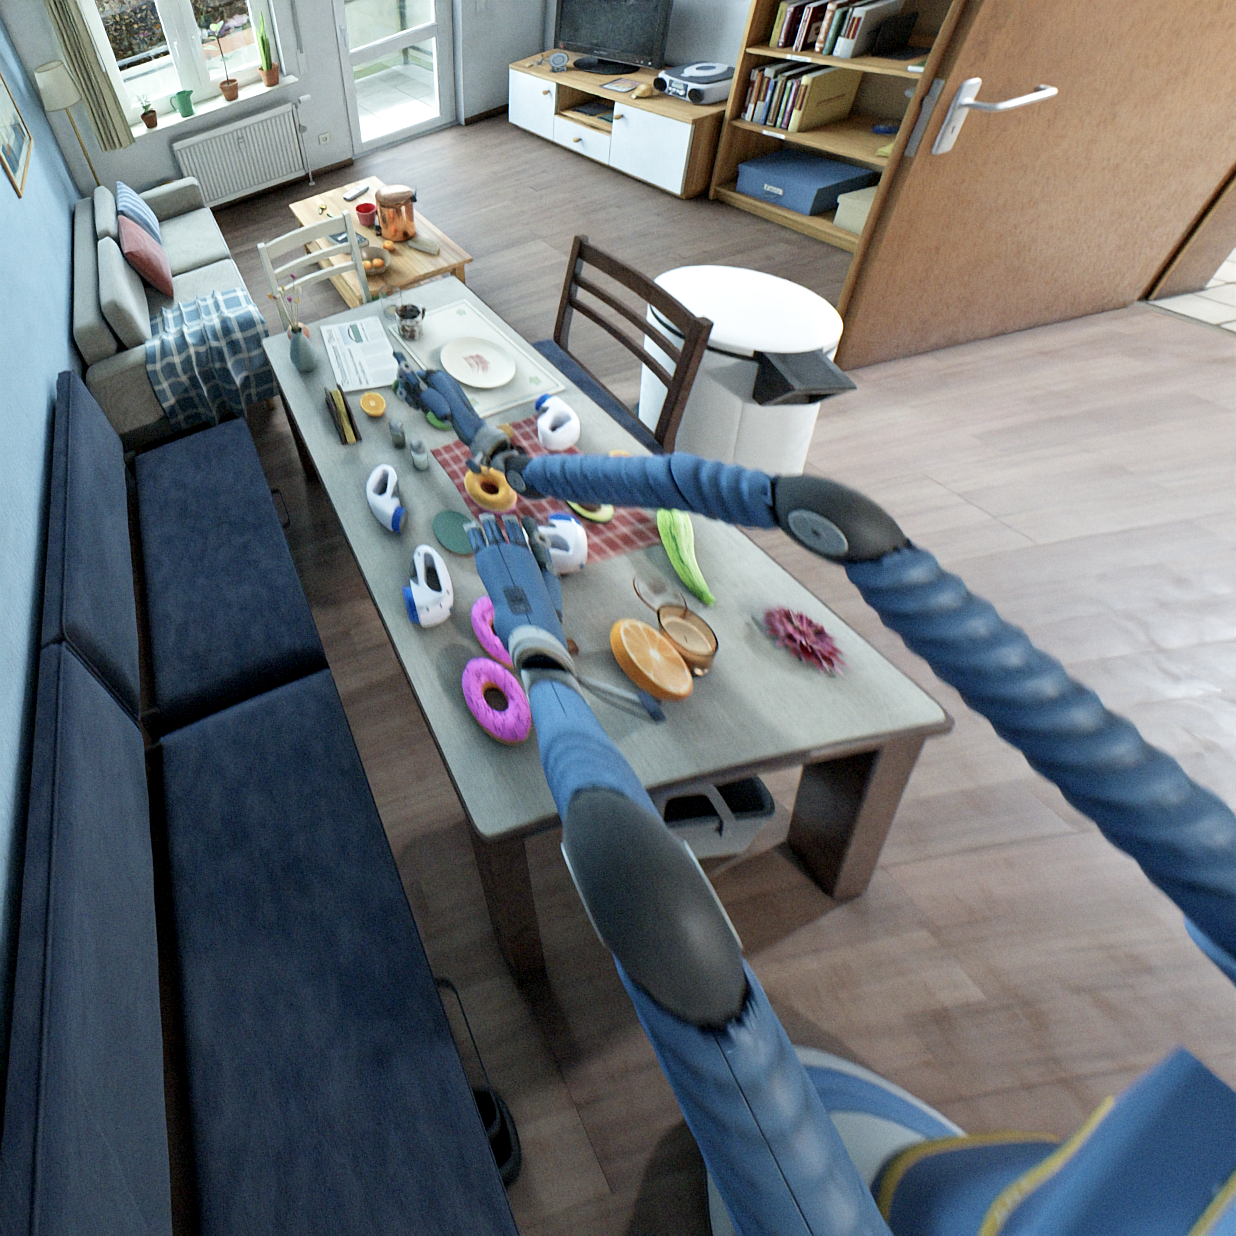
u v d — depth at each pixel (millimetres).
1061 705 769
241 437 2106
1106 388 2070
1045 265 2110
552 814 1050
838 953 1371
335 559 2094
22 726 1227
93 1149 919
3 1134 883
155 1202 1013
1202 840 725
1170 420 1979
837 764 1219
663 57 3198
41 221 2655
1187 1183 679
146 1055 1093
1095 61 1754
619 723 1110
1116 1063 1272
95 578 1500
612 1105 1300
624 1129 1284
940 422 2063
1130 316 2234
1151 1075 726
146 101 3771
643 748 1084
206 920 1273
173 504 1964
